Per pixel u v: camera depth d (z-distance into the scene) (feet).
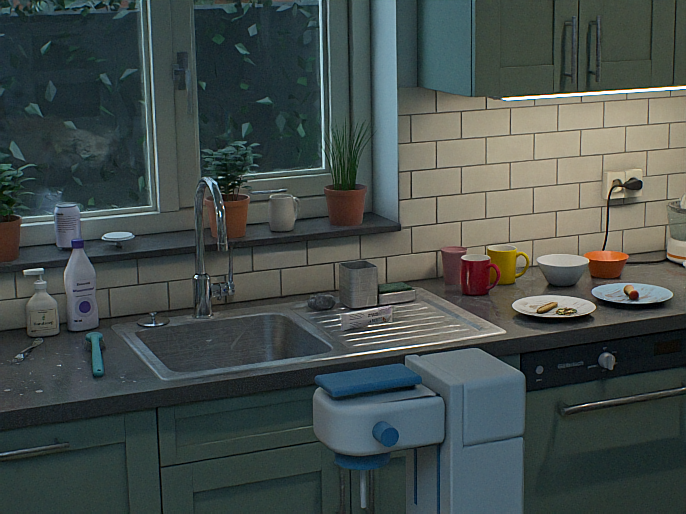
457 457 4.853
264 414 9.852
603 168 12.857
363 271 11.362
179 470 9.648
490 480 4.931
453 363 5.022
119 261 11.171
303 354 10.862
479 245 12.493
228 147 11.763
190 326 11.036
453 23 11.168
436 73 11.556
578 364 10.834
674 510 11.564
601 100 12.692
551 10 11.109
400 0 11.711
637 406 11.173
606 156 12.843
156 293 11.355
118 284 11.208
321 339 10.503
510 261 12.036
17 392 9.370
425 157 12.086
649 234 13.226
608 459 11.167
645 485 11.380
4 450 9.111
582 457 11.057
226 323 11.154
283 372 9.741
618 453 11.196
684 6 11.584
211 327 11.108
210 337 11.117
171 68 11.591
